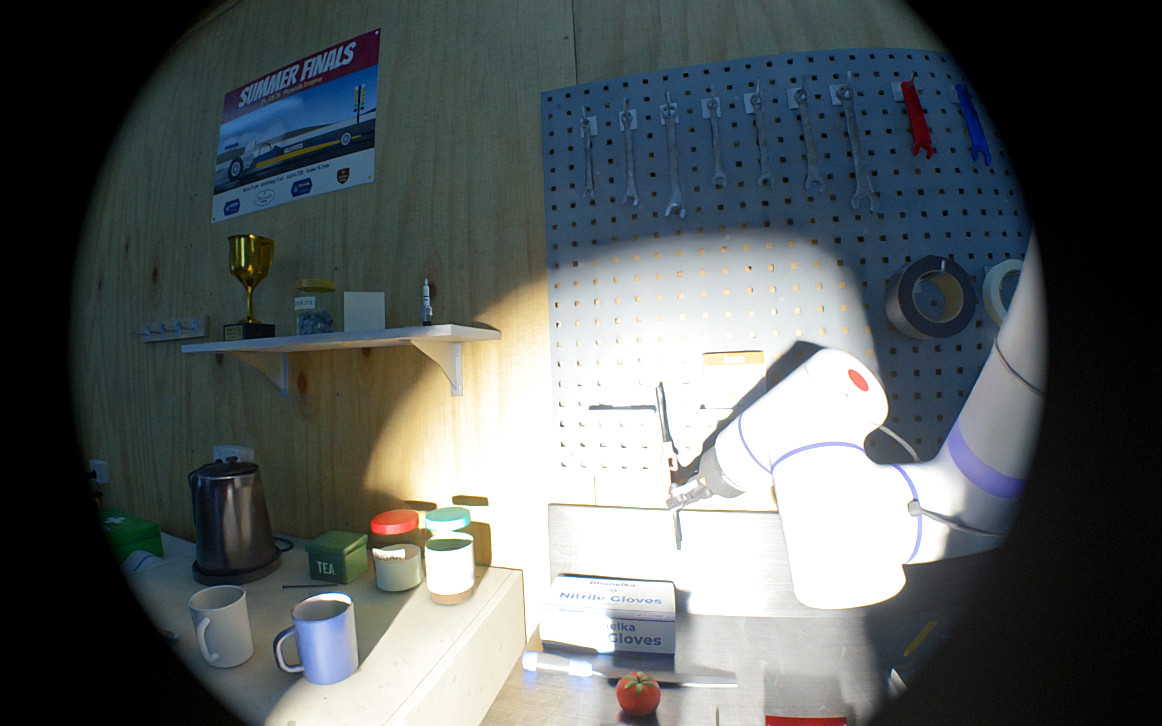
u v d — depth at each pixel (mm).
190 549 994
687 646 633
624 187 782
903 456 642
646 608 646
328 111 1009
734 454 519
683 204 714
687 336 744
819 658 561
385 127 958
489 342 869
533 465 836
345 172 984
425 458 903
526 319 848
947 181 628
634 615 629
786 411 453
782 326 702
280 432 1022
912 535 343
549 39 851
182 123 1203
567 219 810
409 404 917
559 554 794
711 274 736
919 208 642
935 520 327
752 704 492
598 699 530
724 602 710
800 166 698
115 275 1291
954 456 334
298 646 490
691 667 582
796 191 699
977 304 613
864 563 326
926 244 639
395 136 949
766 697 500
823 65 687
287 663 521
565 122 817
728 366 678
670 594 684
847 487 373
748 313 735
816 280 688
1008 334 266
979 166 609
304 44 1051
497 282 868
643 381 782
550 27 852
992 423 286
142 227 1242
